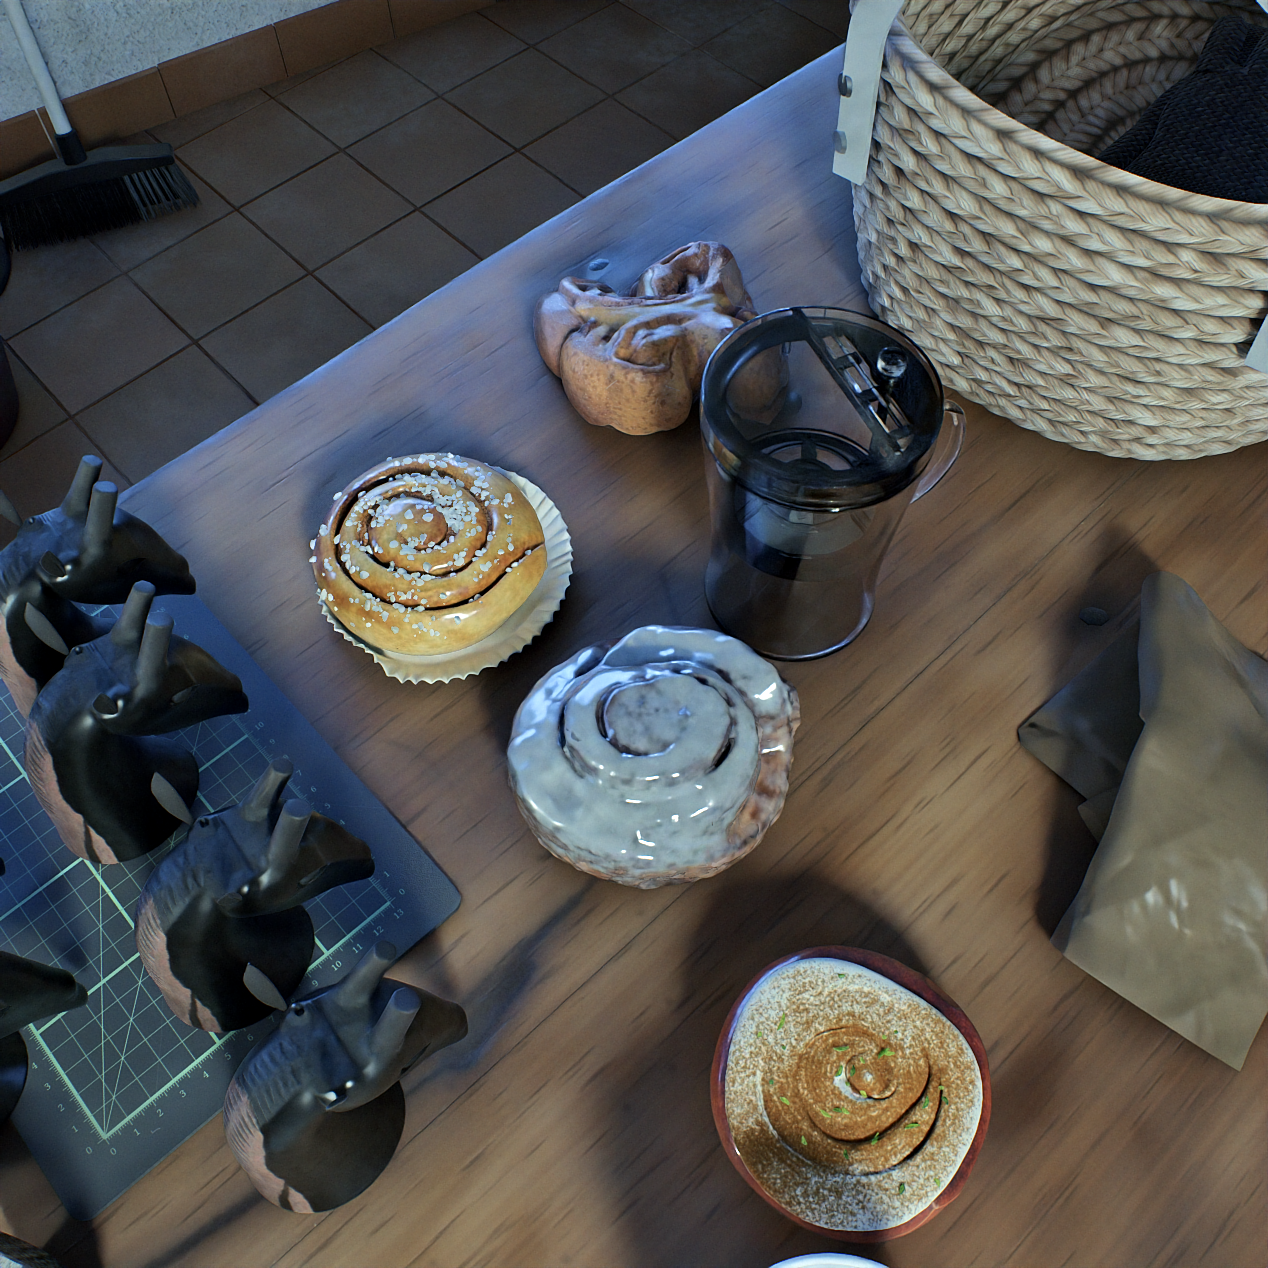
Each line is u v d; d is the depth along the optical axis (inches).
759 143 28.35
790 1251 16.28
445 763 20.17
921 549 22.27
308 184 74.60
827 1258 13.85
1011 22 28.30
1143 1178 16.62
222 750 20.18
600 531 22.59
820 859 19.21
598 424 23.72
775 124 28.72
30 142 74.37
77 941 18.50
